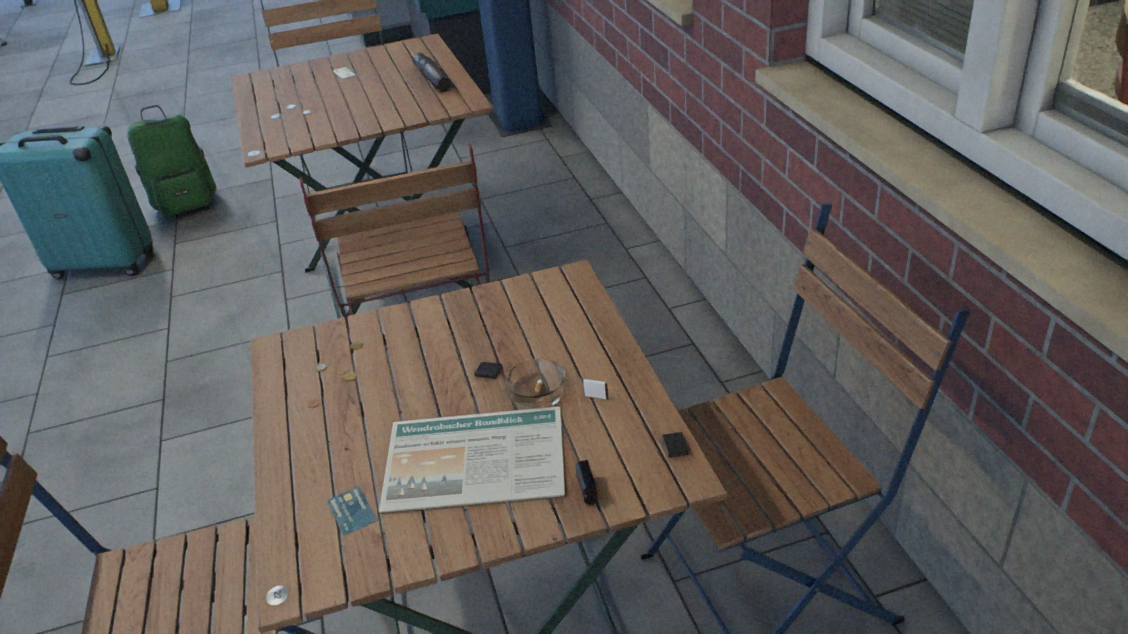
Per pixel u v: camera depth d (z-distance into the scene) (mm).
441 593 2186
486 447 1503
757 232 2519
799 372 2481
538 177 3828
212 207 3878
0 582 1454
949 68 1845
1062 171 1562
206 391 2884
